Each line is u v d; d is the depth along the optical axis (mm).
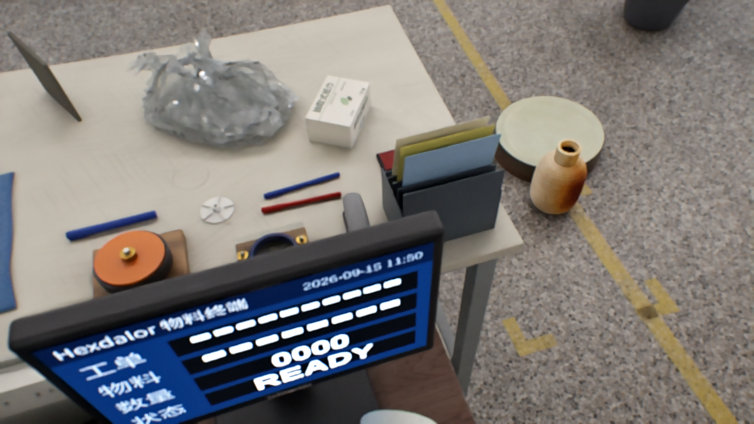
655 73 2401
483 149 876
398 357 777
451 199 911
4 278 975
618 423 1569
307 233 1019
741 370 1652
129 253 911
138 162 1133
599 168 2109
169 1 2813
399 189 896
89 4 2799
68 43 2626
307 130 1135
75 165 1131
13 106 1233
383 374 869
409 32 2633
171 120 1202
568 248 1905
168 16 2743
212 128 1186
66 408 759
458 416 829
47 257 1005
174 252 976
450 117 1186
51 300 954
